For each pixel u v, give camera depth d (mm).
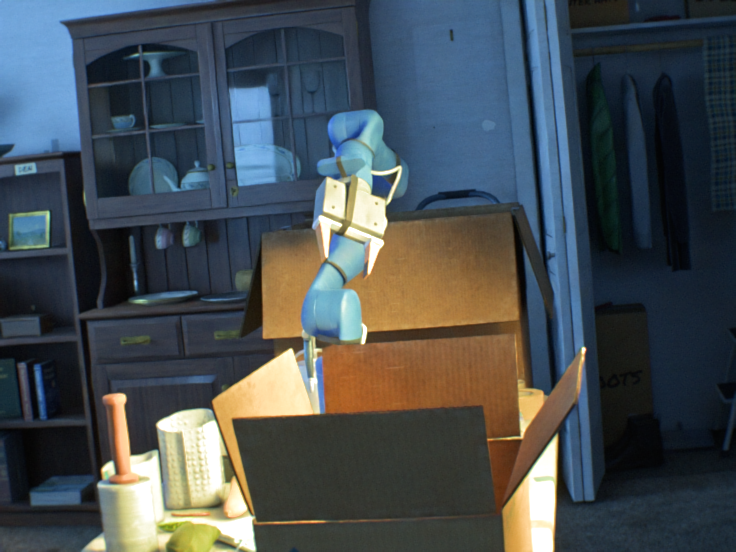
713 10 5353
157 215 4939
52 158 4991
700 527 4315
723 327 5678
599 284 5752
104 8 5268
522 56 5010
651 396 5423
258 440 1343
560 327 4776
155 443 4863
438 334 3193
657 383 5736
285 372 1682
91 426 5030
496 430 1698
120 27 4895
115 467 2018
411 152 5112
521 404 2829
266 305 3183
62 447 5377
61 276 5333
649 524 4419
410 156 5113
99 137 4938
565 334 4720
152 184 4916
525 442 1566
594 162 5187
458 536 1351
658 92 5313
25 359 5380
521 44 5008
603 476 5134
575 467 4742
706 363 5698
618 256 5732
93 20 4892
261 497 1375
